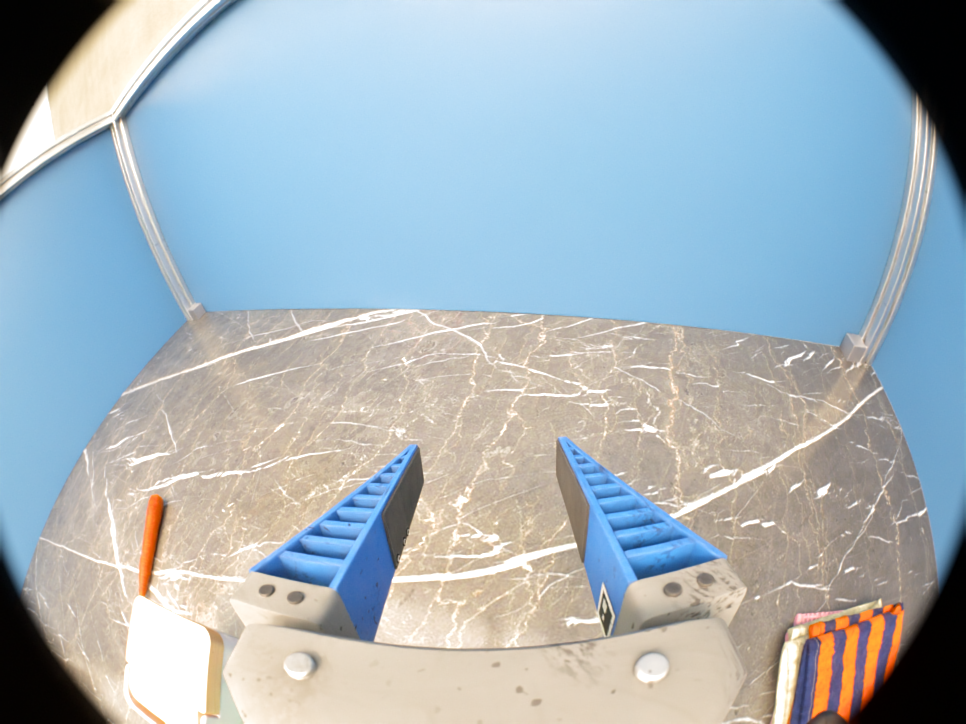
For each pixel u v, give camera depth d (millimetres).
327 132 423
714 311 463
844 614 134
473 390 463
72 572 228
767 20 153
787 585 201
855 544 190
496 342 527
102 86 816
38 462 307
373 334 587
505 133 383
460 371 492
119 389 594
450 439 410
